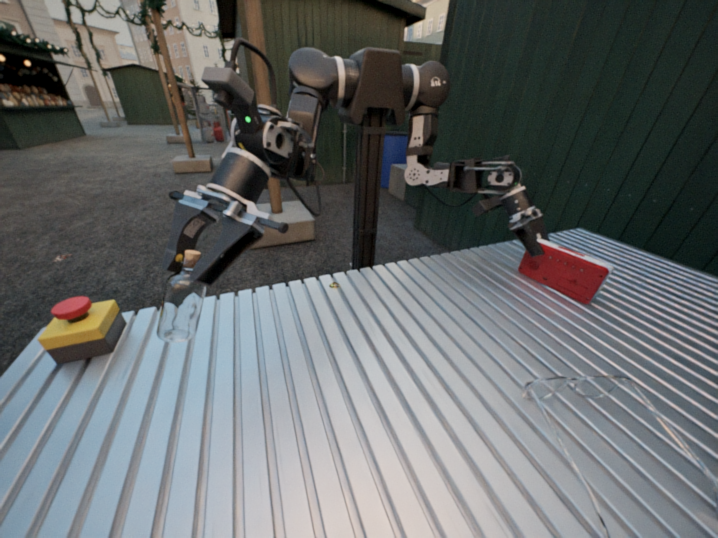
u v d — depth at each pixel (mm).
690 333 481
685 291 600
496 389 381
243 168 300
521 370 400
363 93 602
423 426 324
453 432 321
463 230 2211
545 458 298
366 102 614
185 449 293
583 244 804
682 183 1055
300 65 551
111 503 251
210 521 243
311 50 568
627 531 252
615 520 262
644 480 289
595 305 545
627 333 476
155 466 279
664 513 258
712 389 381
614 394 369
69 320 378
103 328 388
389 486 271
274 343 429
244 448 297
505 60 1644
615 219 1271
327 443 304
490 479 279
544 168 1538
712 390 379
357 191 772
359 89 596
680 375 400
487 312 514
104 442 298
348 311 503
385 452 298
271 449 307
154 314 485
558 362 415
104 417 320
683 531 247
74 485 262
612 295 577
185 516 246
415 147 705
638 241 1206
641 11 1081
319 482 272
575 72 1323
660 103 1075
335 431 316
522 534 243
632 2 1100
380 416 345
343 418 329
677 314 530
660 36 1045
